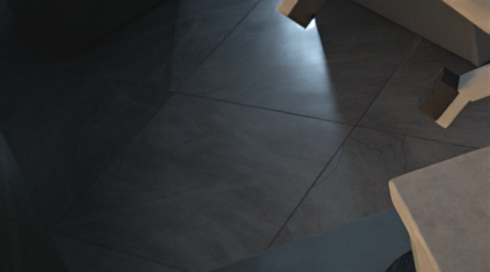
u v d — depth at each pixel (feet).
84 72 7.770
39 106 7.498
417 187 1.201
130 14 8.182
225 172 6.609
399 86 7.075
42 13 7.900
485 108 6.766
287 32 7.793
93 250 6.195
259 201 6.351
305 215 6.199
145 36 8.046
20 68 7.962
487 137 6.537
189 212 6.355
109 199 6.552
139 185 6.622
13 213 1.744
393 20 7.670
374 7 7.785
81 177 6.768
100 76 7.693
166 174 6.673
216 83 7.398
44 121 7.337
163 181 6.622
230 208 6.335
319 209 6.224
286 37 7.741
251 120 7.000
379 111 6.889
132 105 7.332
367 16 7.815
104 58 7.884
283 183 6.452
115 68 7.748
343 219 6.130
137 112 7.256
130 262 6.073
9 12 8.721
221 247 6.077
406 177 1.217
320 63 7.414
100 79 7.658
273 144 6.767
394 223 2.455
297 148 6.702
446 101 1.391
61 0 7.652
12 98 7.639
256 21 7.977
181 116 7.146
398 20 7.614
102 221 6.394
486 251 1.108
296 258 2.406
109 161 6.861
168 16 8.234
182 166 6.715
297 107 7.044
